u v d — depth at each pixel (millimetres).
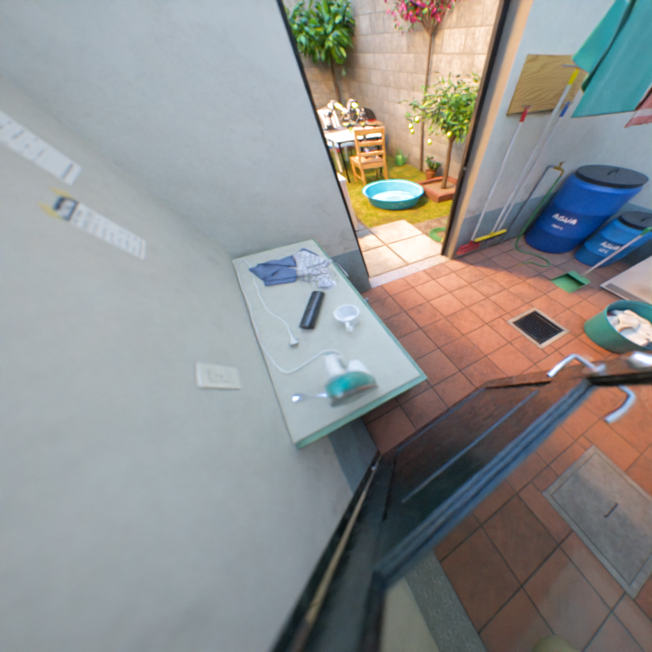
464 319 1737
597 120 1480
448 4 2089
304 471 506
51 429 210
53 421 214
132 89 539
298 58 708
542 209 2266
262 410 511
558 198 1915
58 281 298
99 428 240
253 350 653
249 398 497
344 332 737
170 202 762
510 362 1497
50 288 284
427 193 3131
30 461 188
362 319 775
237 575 267
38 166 388
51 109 511
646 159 1701
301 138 785
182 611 210
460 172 1437
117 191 552
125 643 174
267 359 671
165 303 452
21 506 171
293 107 706
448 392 1360
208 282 673
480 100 1075
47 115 498
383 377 637
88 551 185
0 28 417
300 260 949
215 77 583
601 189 1630
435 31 2406
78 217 393
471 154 1323
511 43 879
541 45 905
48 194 370
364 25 3132
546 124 1290
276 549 331
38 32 435
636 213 1826
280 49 595
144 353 342
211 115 637
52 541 174
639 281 1701
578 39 956
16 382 209
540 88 1056
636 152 1722
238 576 267
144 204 629
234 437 393
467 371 1452
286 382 624
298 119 737
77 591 170
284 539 353
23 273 269
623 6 661
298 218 1044
